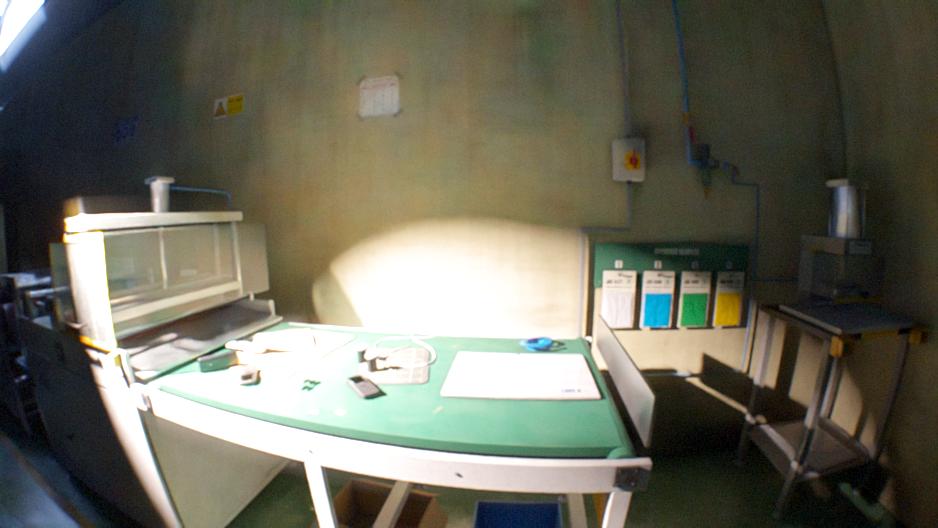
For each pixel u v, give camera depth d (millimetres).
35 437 1248
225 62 1848
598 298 1690
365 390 913
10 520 628
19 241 2609
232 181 1920
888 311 1093
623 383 909
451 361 1163
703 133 1519
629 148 1505
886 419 946
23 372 1933
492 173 1698
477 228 1738
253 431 747
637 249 1619
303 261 1899
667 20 1471
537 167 1663
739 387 1621
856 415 1216
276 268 1932
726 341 1610
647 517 1300
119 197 2120
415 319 1838
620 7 1501
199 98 1904
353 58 1730
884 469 924
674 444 1709
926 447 710
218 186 1941
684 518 1247
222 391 866
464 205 1735
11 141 2526
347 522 1299
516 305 1753
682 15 1453
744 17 1391
